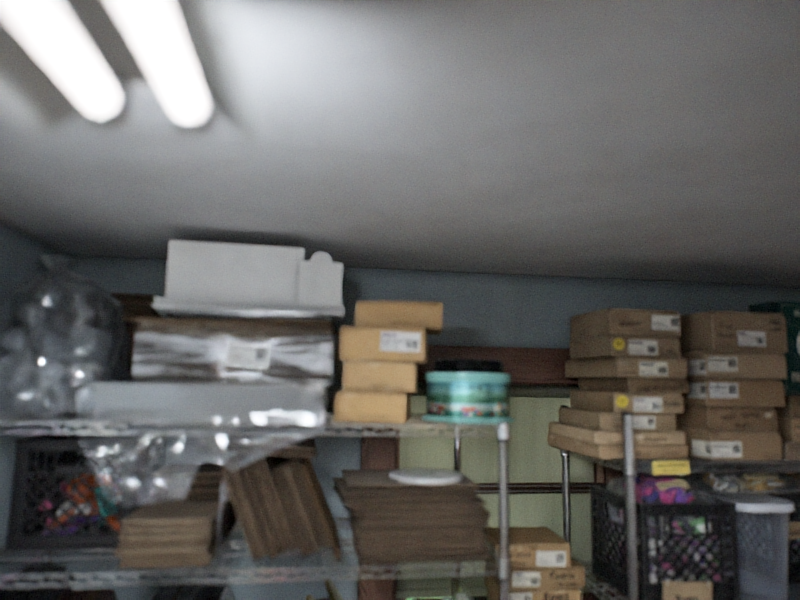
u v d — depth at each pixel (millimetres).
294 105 862
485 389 1605
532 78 773
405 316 1593
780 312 1826
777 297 2323
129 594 1878
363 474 1680
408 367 1546
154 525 1427
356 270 2111
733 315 1753
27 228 1622
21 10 402
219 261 1576
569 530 2047
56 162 1112
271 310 1569
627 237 1601
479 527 1514
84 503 1638
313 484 1556
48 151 1058
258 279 1593
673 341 1755
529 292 2188
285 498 1517
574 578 1742
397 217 1445
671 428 1724
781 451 1724
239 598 1920
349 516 2000
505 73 762
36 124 560
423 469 1708
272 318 1509
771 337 1765
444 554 1507
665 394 1734
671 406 1727
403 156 1051
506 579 1492
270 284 1598
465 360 1638
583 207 1335
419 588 2045
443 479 1542
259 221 1506
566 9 629
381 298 2110
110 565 1882
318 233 1619
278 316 1511
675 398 1731
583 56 719
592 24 655
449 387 1618
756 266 1955
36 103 535
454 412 1602
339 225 1531
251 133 573
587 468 2176
